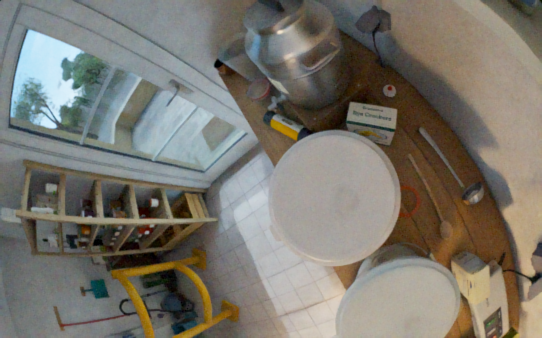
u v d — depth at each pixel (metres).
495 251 0.296
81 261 1.454
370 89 0.602
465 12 0.135
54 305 0.780
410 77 0.512
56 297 0.868
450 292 0.210
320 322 1.325
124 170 1.212
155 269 1.486
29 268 0.716
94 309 1.220
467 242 0.371
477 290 0.219
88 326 0.999
